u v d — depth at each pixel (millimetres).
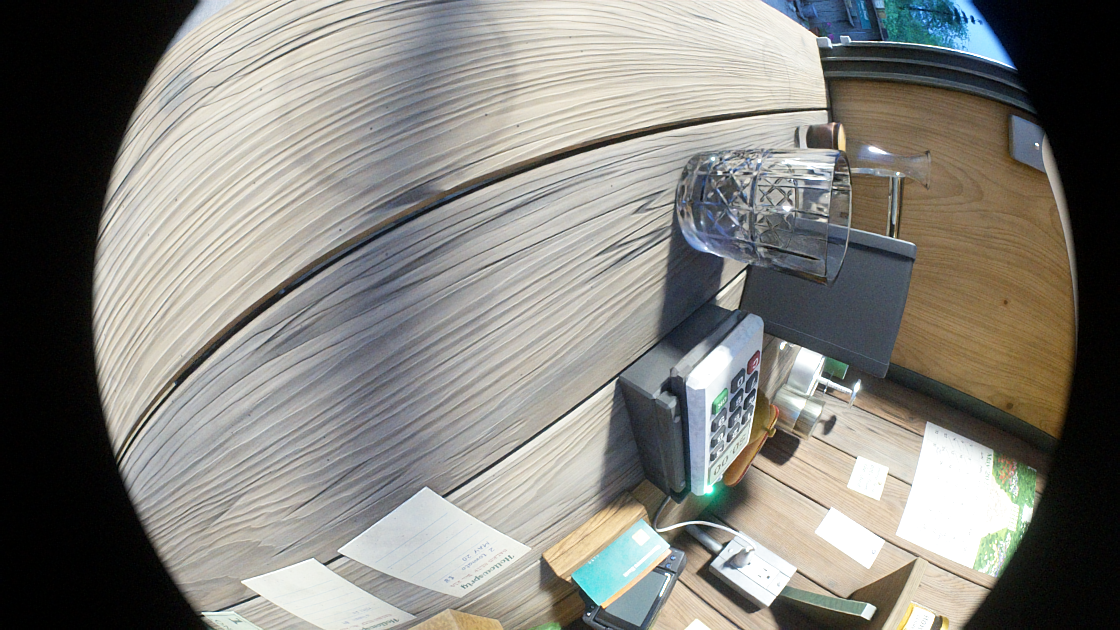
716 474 233
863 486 367
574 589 295
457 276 132
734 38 192
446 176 116
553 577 256
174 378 54
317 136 79
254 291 79
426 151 108
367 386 119
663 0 144
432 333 132
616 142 169
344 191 93
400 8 76
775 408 432
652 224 192
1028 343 166
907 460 352
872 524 304
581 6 119
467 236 130
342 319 106
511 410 169
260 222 74
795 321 241
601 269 179
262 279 80
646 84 158
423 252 121
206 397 67
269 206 75
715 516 454
